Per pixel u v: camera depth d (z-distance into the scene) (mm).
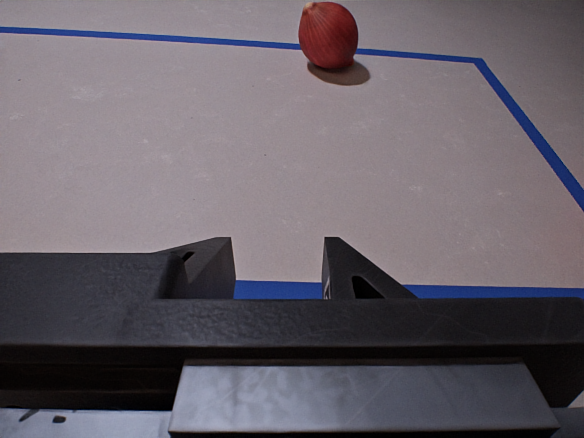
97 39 451
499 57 517
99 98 368
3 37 437
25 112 344
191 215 279
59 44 435
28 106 351
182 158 320
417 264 267
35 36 444
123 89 383
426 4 636
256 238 270
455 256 274
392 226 289
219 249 83
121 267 50
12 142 315
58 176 294
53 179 291
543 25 624
